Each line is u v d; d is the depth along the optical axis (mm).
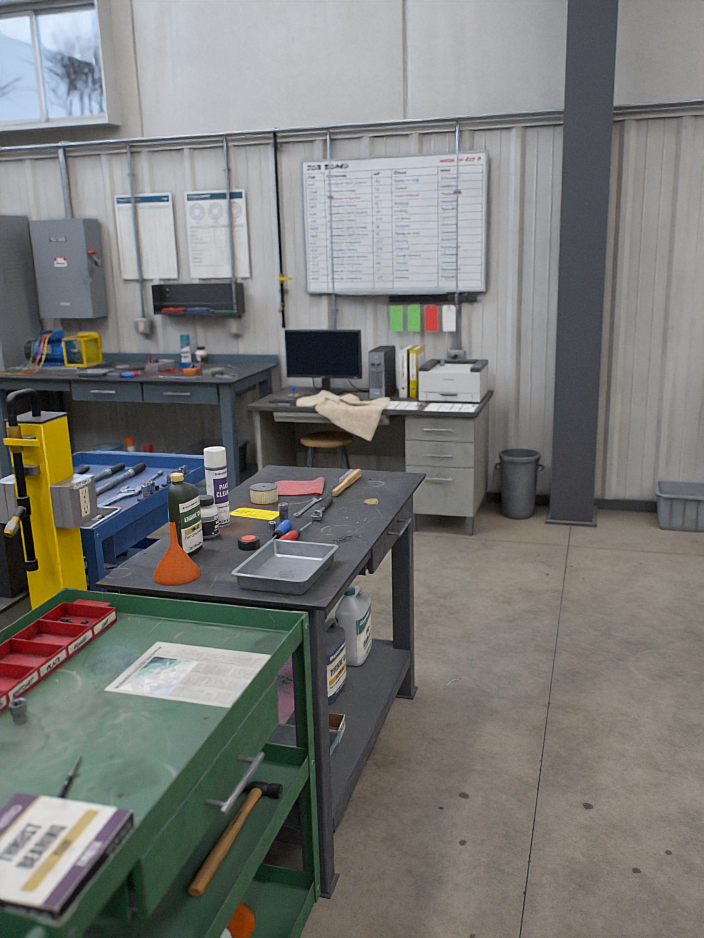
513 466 5055
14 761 1421
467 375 4840
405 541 3029
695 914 2142
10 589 2106
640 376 5054
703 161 4665
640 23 4687
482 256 5094
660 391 5038
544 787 2651
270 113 5416
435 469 4828
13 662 1756
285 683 2925
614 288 4957
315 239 5360
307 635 1846
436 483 4848
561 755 2811
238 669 1705
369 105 5223
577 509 5016
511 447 5370
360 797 2629
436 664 3435
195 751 1349
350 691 2863
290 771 1933
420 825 2496
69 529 2050
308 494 2833
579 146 4467
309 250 5389
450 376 4870
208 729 1498
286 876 2044
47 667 1697
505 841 2420
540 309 5119
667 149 4702
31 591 2064
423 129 5022
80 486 1992
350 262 5334
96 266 5785
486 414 5181
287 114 5387
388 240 5230
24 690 1632
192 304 5740
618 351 5035
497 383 5309
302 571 2167
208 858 1638
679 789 2623
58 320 6096
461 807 2569
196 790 1357
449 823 2501
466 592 4123
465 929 2116
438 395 4917
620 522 5056
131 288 5864
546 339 5152
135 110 5678
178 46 5471
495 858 2355
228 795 1482
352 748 2542
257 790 1836
